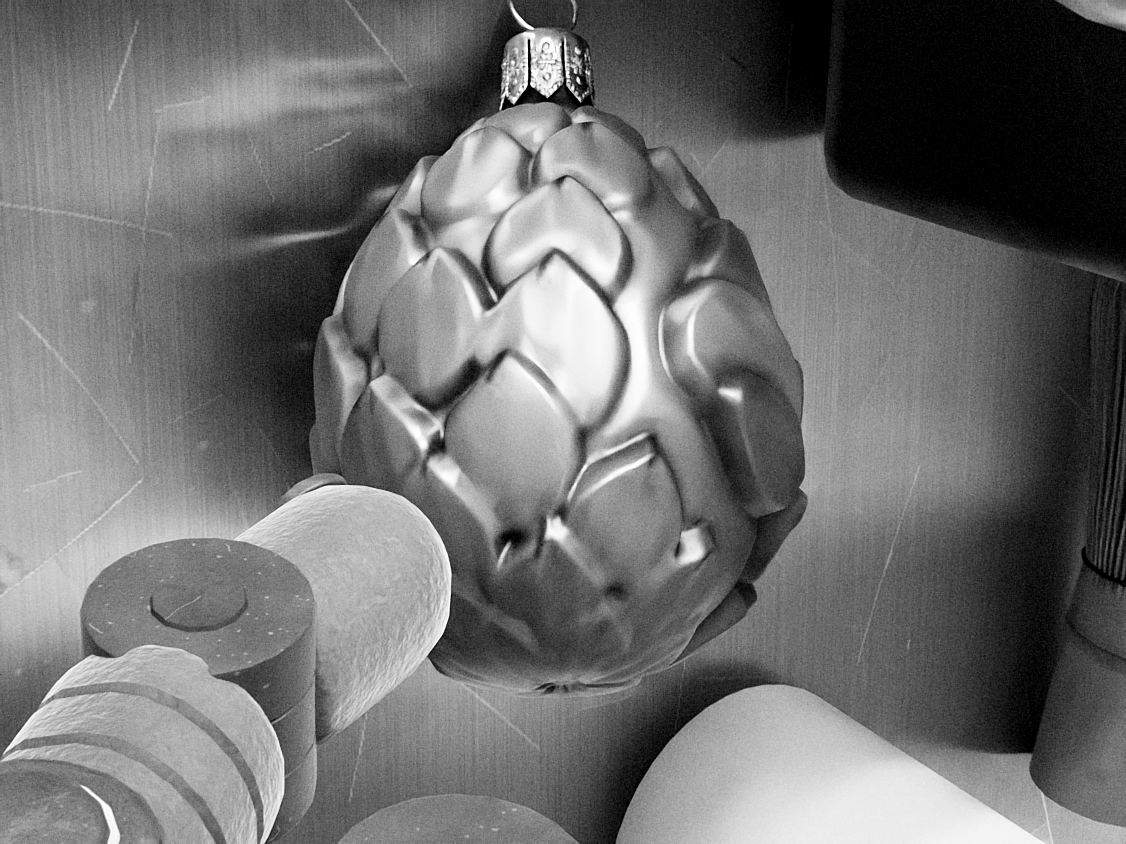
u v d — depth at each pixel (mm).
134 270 362
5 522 360
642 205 355
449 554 341
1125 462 477
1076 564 513
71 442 363
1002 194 388
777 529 361
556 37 380
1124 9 301
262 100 368
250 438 382
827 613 471
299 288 380
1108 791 497
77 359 360
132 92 355
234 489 382
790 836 423
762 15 423
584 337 339
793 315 445
